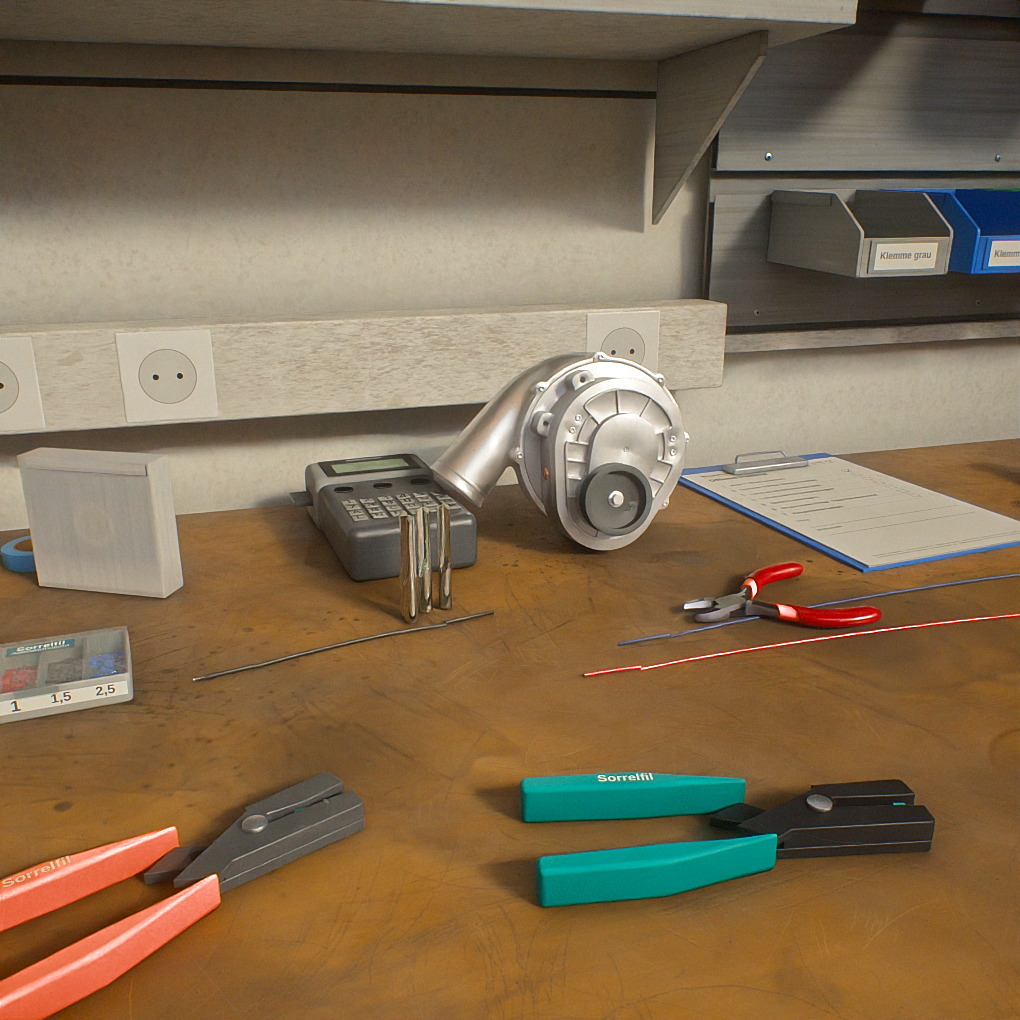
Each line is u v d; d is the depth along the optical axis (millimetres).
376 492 859
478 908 422
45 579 774
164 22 747
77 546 760
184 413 891
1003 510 950
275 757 538
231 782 515
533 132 983
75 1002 373
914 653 653
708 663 642
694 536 884
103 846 435
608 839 467
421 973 387
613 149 1011
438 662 647
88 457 737
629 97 1012
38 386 849
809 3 764
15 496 944
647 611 724
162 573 747
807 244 985
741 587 746
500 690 609
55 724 573
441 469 839
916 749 540
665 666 639
